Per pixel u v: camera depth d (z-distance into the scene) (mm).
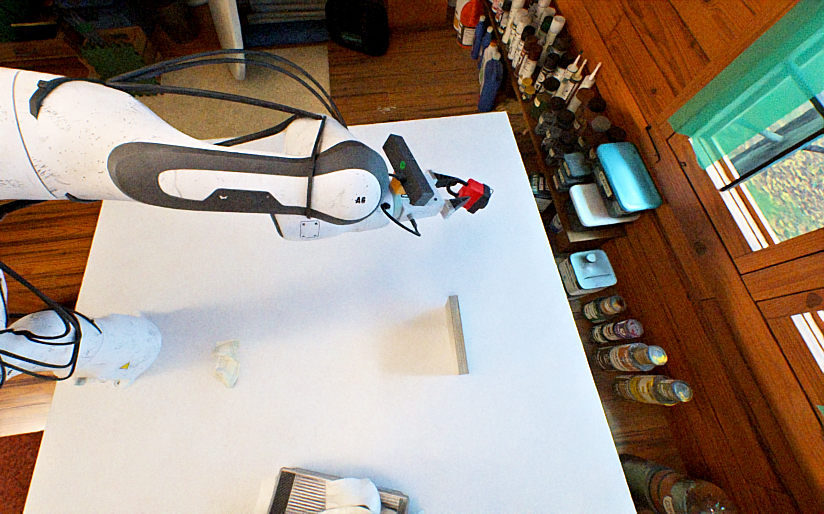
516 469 683
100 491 659
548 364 764
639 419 1352
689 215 1119
